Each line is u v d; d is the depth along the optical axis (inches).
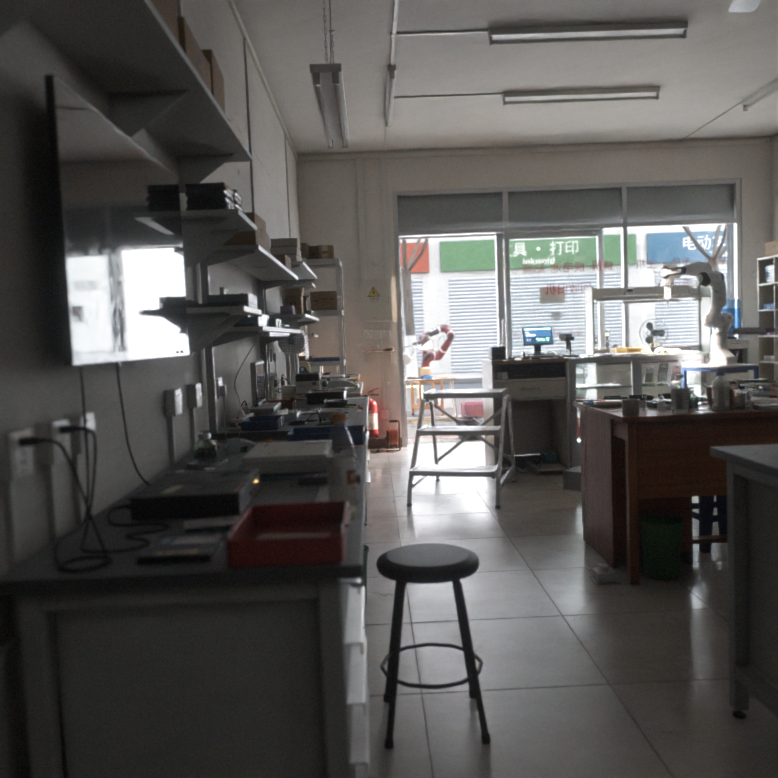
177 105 85.81
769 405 130.43
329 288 303.66
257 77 198.18
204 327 102.44
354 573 51.19
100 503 73.55
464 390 222.00
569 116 262.56
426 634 114.21
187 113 88.92
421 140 286.62
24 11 53.47
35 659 52.35
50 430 60.14
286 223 254.42
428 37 187.91
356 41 188.56
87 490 65.65
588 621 116.66
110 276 69.06
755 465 76.67
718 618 115.75
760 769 76.23
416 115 253.89
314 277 223.04
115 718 54.44
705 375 234.03
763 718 86.02
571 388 232.98
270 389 173.27
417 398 428.48
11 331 56.85
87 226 63.90
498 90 231.23
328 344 305.16
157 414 94.09
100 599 52.16
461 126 269.59
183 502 66.18
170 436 99.03
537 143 298.48
